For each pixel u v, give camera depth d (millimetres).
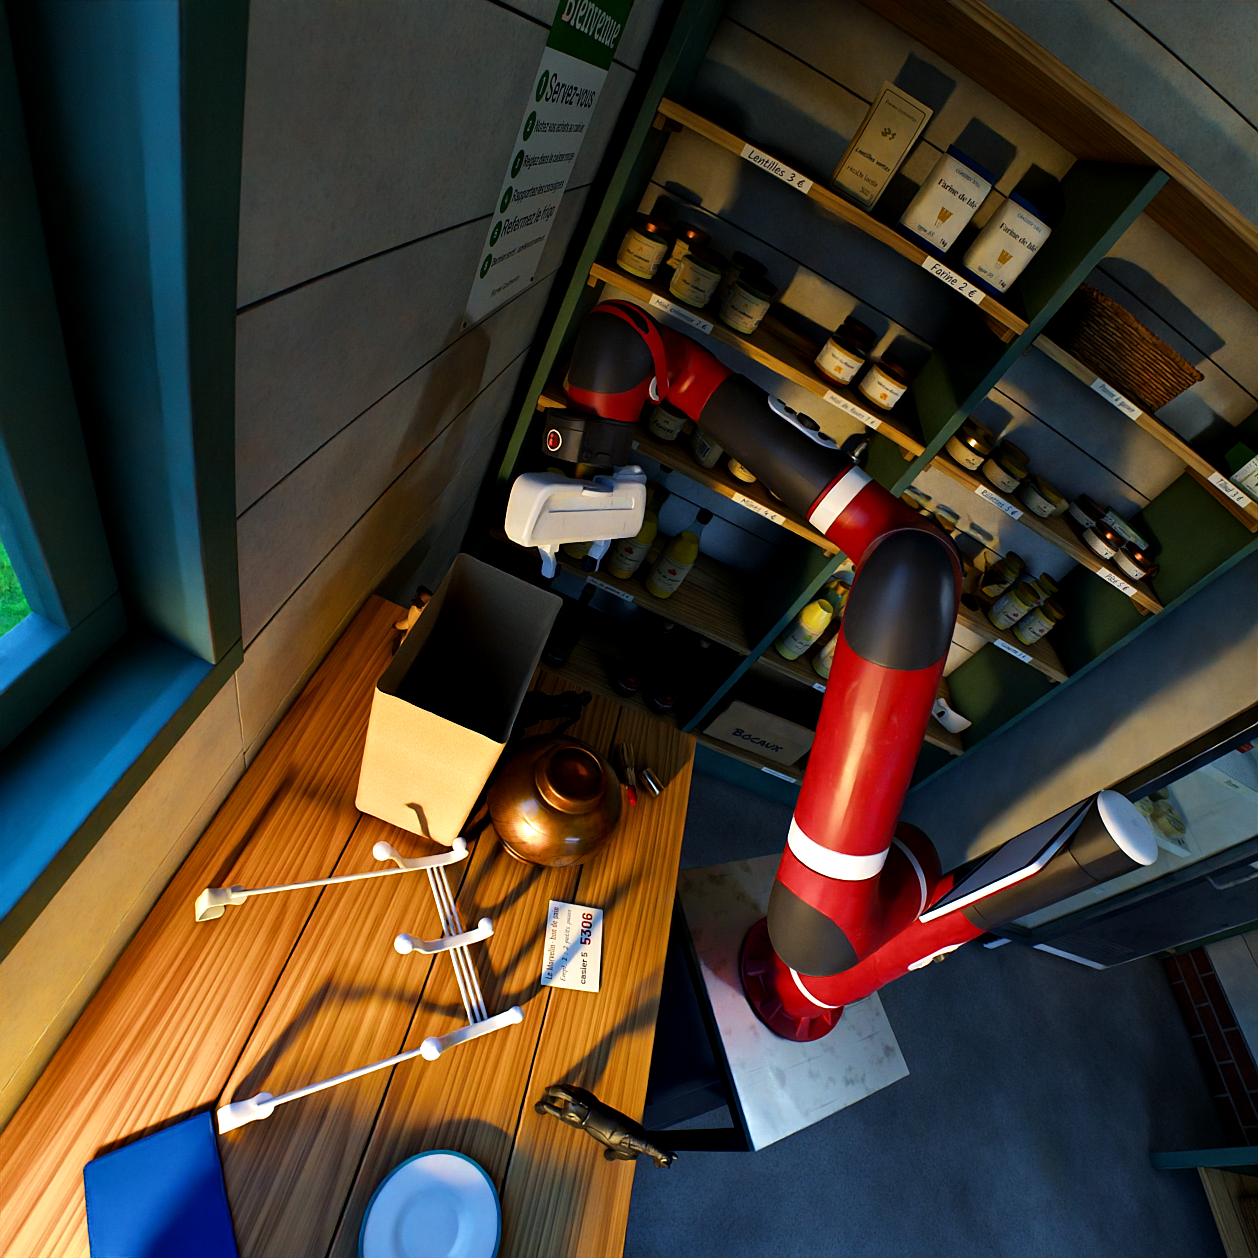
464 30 380
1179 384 1052
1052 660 1552
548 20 493
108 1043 452
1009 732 1760
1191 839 1568
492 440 1323
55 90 203
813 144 1129
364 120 334
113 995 475
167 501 350
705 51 1032
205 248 255
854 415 1184
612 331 610
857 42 1000
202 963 523
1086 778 1442
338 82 294
